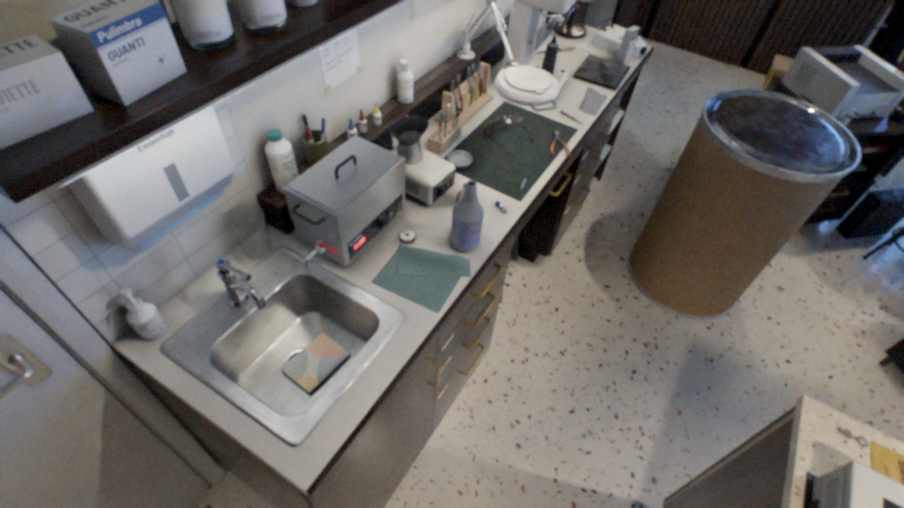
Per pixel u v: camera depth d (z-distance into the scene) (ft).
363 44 4.539
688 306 7.620
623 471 6.138
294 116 4.175
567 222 8.049
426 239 4.485
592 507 5.834
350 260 4.171
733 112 6.331
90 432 3.820
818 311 8.073
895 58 12.934
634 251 8.296
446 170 4.688
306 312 4.431
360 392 3.468
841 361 7.458
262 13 2.861
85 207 2.900
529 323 7.502
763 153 5.767
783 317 7.937
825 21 12.002
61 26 2.154
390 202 4.338
